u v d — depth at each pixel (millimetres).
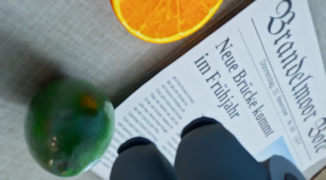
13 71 255
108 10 257
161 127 338
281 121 415
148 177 147
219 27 301
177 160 135
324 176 862
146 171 148
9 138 287
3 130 280
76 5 246
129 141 159
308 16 333
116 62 286
